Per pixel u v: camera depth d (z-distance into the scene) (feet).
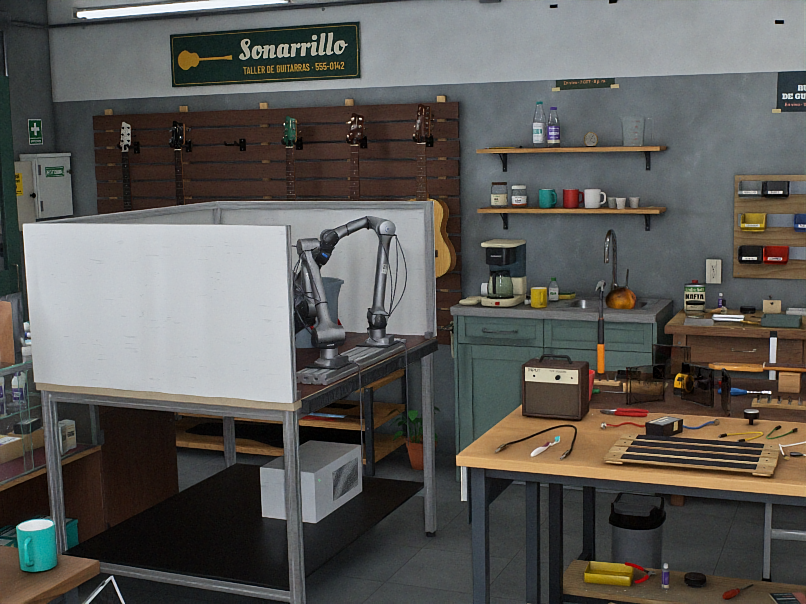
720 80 17.813
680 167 18.248
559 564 12.593
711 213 18.167
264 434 20.897
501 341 18.241
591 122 18.691
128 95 22.043
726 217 18.086
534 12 18.780
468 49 19.304
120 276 12.816
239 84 21.077
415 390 20.617
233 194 21.326
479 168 19.543
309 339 15.323
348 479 15.587
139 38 21.761
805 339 16.165
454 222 19.728
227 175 21.316
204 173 21.501
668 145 18.269
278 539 14.170
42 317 13.363
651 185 18.467
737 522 16.575
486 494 10.567
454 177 19.740
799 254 17.664
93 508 15.236
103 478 15.204
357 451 15.828
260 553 13.701
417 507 17.648
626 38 18.271
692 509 17.207
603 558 15.324
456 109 19.415
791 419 11.391
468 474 10.720
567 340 17.844
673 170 18.297
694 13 17.810
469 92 19.413
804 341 16.315
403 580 14.743
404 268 16.072
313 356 14.758
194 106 21.516
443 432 20.526
